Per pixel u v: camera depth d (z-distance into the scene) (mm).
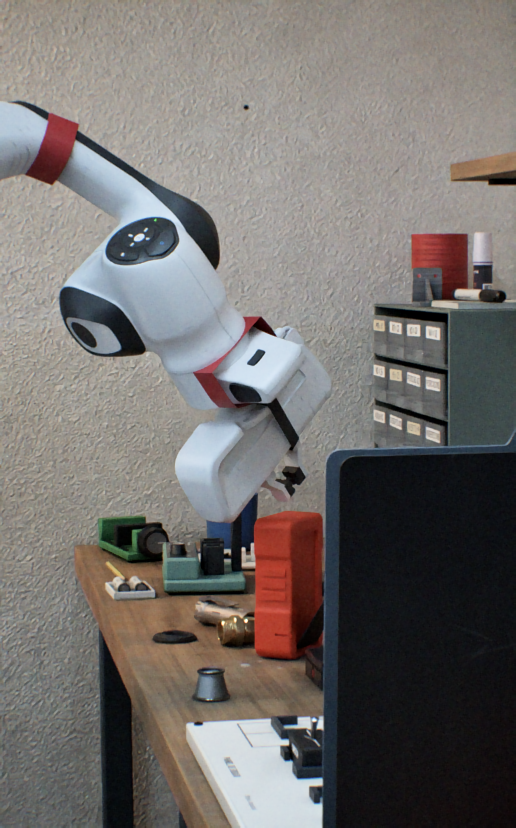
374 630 724
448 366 2147
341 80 2531
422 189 2564
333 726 754
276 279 2538
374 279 2562
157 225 1652
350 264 2555
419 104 2554
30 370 2487
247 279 2530
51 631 2521
